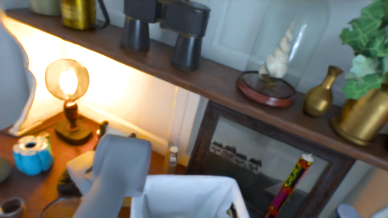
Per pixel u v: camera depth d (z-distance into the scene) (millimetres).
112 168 294
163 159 773
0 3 560
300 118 415
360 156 372
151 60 493
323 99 396
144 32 501
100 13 638
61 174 629
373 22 274
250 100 434
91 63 746
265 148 590
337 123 399
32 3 569
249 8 488
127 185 294
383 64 294
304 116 424
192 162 666
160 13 482
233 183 562
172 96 671
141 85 700
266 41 503
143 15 467
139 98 727
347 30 294
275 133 558
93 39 525
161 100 694
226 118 598
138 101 734
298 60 493
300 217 598
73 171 508
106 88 767
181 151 741
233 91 450
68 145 745
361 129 370
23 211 548
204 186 557
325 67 478
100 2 526
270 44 502
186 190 556
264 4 474
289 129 401
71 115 726
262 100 419
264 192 627
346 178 555
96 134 807
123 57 483
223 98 428
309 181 573
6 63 891
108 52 493
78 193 597
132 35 495
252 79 465
